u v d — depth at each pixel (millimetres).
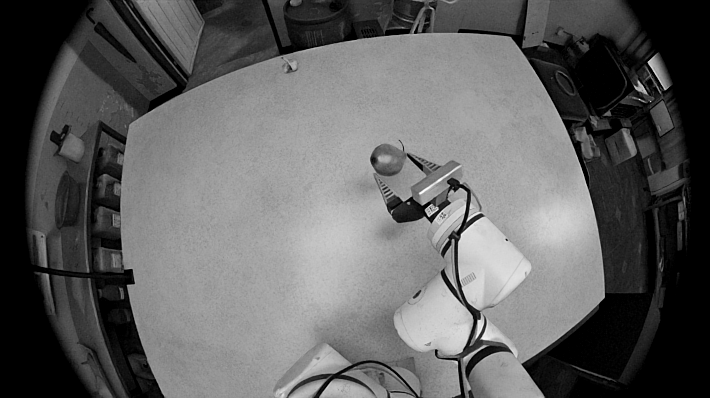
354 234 667
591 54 905
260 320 609
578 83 1754
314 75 786
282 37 1517
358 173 705
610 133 1578
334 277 640
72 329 377
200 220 672
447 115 751
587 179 1221
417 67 797
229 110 759
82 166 593
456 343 326
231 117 752
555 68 1184
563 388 1069
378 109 753
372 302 625
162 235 658
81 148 586
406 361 570
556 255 645
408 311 371
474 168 710
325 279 639
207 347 579
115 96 1062
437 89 775
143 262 634
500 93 781
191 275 632
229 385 550
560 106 1106
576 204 684
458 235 340
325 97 764
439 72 794
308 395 263
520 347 578
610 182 1492
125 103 1202
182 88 1647
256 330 601
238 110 758
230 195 690
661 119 865
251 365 573
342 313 618
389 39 831
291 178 701
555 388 1084
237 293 625
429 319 339
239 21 1862
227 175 704
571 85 1143
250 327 603
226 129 741
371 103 758
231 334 595
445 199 415
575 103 1115
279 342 595
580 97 1145
